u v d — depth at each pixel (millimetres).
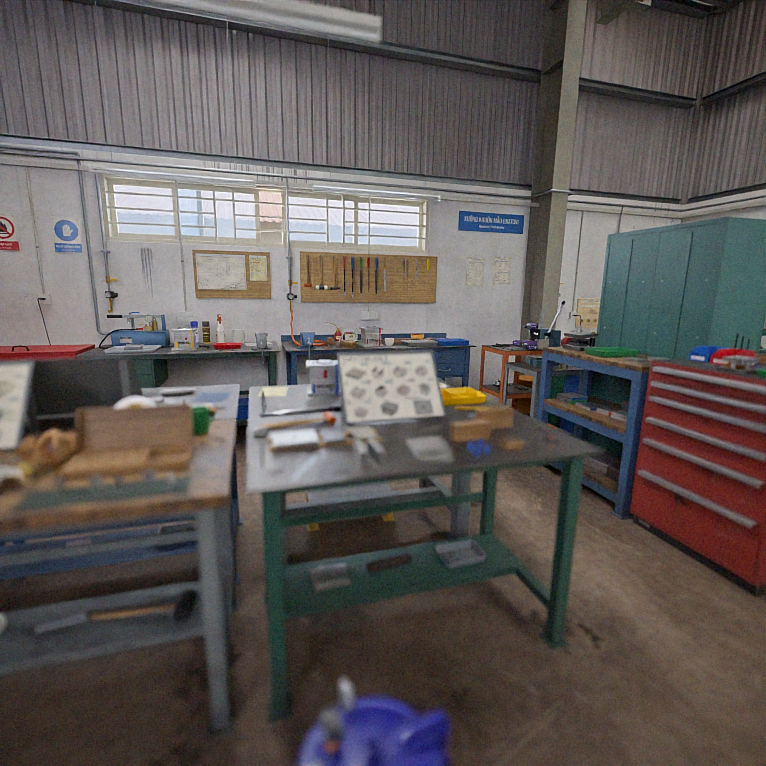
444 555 1991
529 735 1354
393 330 4632
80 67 3555
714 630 1790
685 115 5304
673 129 5291
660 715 1425
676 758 1293
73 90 3573
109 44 3594
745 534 1992
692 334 2689
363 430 1622
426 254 4568
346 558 1965
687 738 1352
